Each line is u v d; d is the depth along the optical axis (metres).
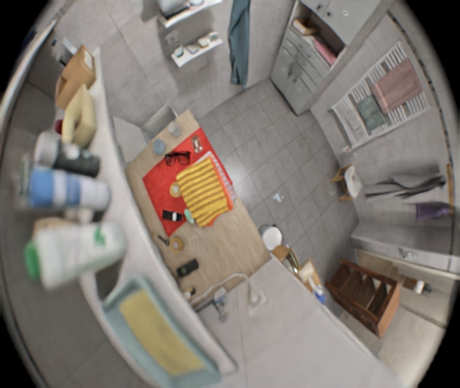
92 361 0.153
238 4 0.530
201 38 0.702
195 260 0.704
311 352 0.197
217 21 0.658
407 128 0.430
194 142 0.740
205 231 0.735
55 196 0.114
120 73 0.568
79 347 0.142
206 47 0.731
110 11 0.205
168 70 0.829
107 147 0.284
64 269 0.098
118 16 0.264
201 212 0.696
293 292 0.415
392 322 0.593
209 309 0.686
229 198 0.706
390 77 0.358
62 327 0.123
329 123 1.479
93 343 0.199
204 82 1.190
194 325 0.271
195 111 1.500
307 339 0.234
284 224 1.632
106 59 0.416
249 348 0.325
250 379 0.225
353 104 0.975
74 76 0.195
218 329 0.492
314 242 1.625
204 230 0.735
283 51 1.118
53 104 0.259
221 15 0.621
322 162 1.657
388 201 0.959
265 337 0.329
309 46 0.896
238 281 0.727
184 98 1.213
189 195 0.696
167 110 1.158
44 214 0.198
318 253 1.620
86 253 0.152
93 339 0.208
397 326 0.476
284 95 1.591
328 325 0.222
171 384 0.242
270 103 1.679
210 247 0.733
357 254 1.615
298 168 1.653
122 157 0.986
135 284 0.268
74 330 0.160
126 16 0.297
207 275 0.728
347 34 0.421
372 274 0.948
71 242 0.128
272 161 1.655
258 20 0.765
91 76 0.263
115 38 0.359
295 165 1.654
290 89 1.426
